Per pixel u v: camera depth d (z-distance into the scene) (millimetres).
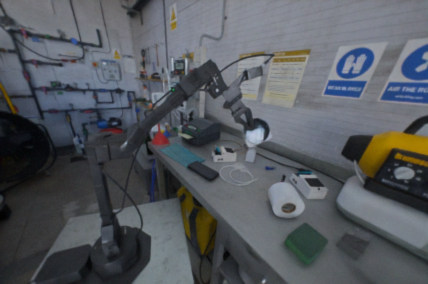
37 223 1291
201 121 1031
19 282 927
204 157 820
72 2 2090
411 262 375
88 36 2280
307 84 765
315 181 580
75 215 1390
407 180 362
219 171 700
